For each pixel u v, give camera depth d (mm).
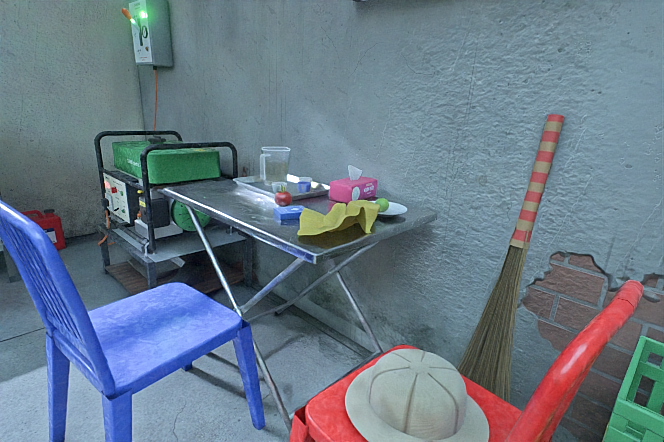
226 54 1954
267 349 1607
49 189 2549
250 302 1202
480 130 1126
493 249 1167
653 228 898
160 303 1179
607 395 1031
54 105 2462
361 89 1400
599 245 976
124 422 859
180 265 2211
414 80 1245
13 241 869
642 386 974
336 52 1450
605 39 894
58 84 2451
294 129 1700
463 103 1147
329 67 1488
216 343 1035
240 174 2078
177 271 2127
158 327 1059
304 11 1525
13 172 2400
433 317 1368
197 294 1236
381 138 1378
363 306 1606
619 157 915
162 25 2265
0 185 2372
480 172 1149
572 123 966
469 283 1244
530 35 995
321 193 1352
